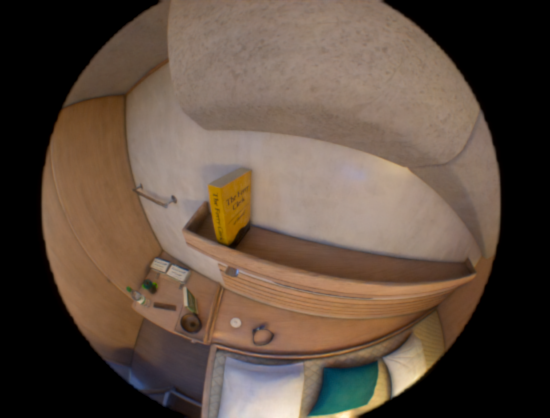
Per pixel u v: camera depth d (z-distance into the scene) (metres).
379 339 0.393
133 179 0.571
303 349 0.466
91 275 0.287
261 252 0.329
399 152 0.163
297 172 0.300
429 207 0.213
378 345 0.365
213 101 0.170
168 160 0.399
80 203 0.186
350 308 0.522
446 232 0.203
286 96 0.143
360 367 0.244
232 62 0.109
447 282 0.127
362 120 0.136
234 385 0.205
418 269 0.251
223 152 0.327
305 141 0.262
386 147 0.171
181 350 0.613
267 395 0.160
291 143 0.273
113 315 0.339
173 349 0.584
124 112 0.345
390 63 0.053
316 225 0.350
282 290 0.559
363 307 0.495
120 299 0.522
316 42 0.071
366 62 0.068
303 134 0.241
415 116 0.083
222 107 0.184
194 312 0.519
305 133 0.234
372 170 0.243
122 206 0.490
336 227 0.335
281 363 0.387
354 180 0.267
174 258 0.851
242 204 0.310
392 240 0.297
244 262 0.268
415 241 0.268
